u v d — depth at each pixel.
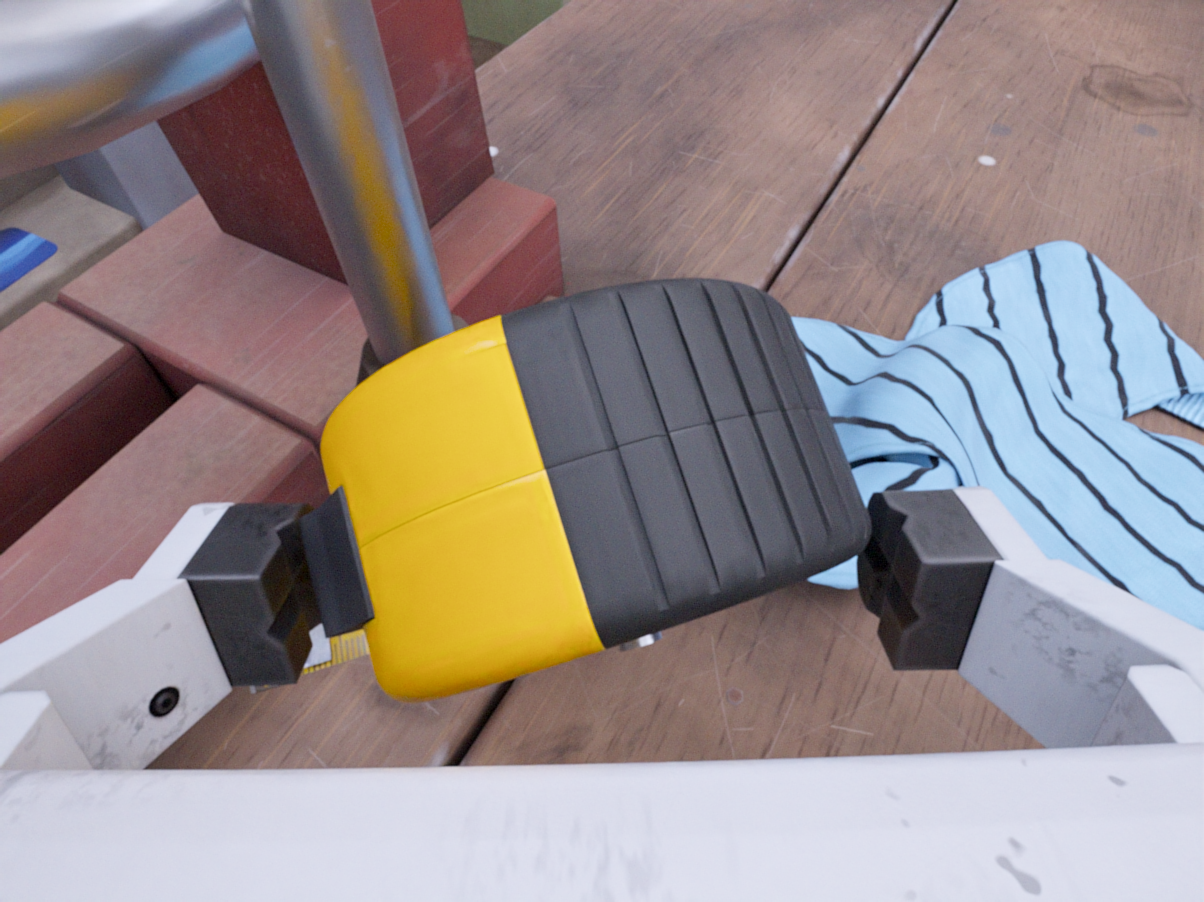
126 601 0.077
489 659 0.069
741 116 0.406
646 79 0.432
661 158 0.383
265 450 0.212
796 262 0.333
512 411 0.072
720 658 0.225
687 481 0.071
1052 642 0.077
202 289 0.254
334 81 0.093
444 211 0.274
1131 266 0.328
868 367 0.287
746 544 0.071
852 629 0.229
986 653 0.086
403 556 0.074
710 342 0.077
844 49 0.452
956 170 0.374
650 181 0.371
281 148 0.209
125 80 0.098
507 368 0.072
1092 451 0.260
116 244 1.451
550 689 0.220
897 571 0.089
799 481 0.077
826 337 0.300
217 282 0.256
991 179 0.369
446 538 0.072
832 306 0.315
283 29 0.087
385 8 0.212
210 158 0.235
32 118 0.090
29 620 0.182
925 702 0.215
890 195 0.362
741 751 0.208
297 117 0.097
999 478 0.252
